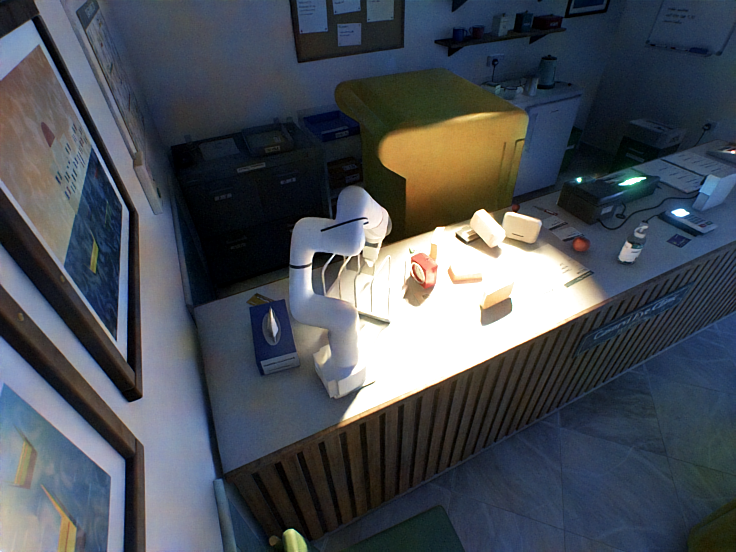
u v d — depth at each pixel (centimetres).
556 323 123.7
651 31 333.0
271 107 267.5
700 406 195.0
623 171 199.3
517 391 147.8
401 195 191.2
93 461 38.5
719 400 197.1
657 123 338.4
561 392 173.2
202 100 246.8
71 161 61.2
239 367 115.3
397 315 129.0
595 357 165.4
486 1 289.4
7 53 50.9
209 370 114.8
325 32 253.4
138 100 192.1
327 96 279.8
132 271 73.0
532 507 163.4
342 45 262.4
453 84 197.4
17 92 49.7
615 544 152.5
